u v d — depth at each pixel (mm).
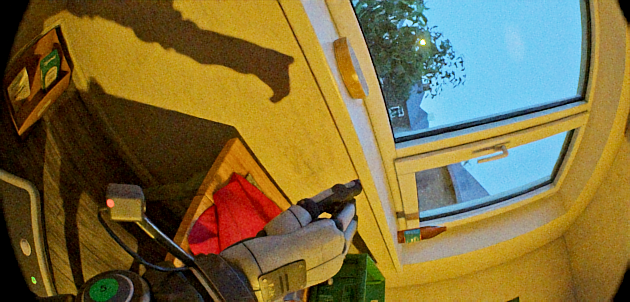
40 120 226
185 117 472
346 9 424
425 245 952
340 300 506
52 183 277
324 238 163
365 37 489
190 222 289
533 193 724
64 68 302
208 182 355
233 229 343
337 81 337
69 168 379
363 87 402
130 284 68
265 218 465
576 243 559
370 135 555
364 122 504
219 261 122
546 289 597
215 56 359
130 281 71
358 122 430
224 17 307
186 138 522
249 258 131
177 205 804
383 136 647
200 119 470
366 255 580
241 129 474
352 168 508
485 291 921
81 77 385
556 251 732
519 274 844
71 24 241
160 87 417
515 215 789
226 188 378
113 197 72
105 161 571
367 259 612
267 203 485
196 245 266
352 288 842
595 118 323
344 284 535
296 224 164
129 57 360
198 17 305
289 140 476
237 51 351
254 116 445
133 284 70
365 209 614
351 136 396
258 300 128
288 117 436
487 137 582
